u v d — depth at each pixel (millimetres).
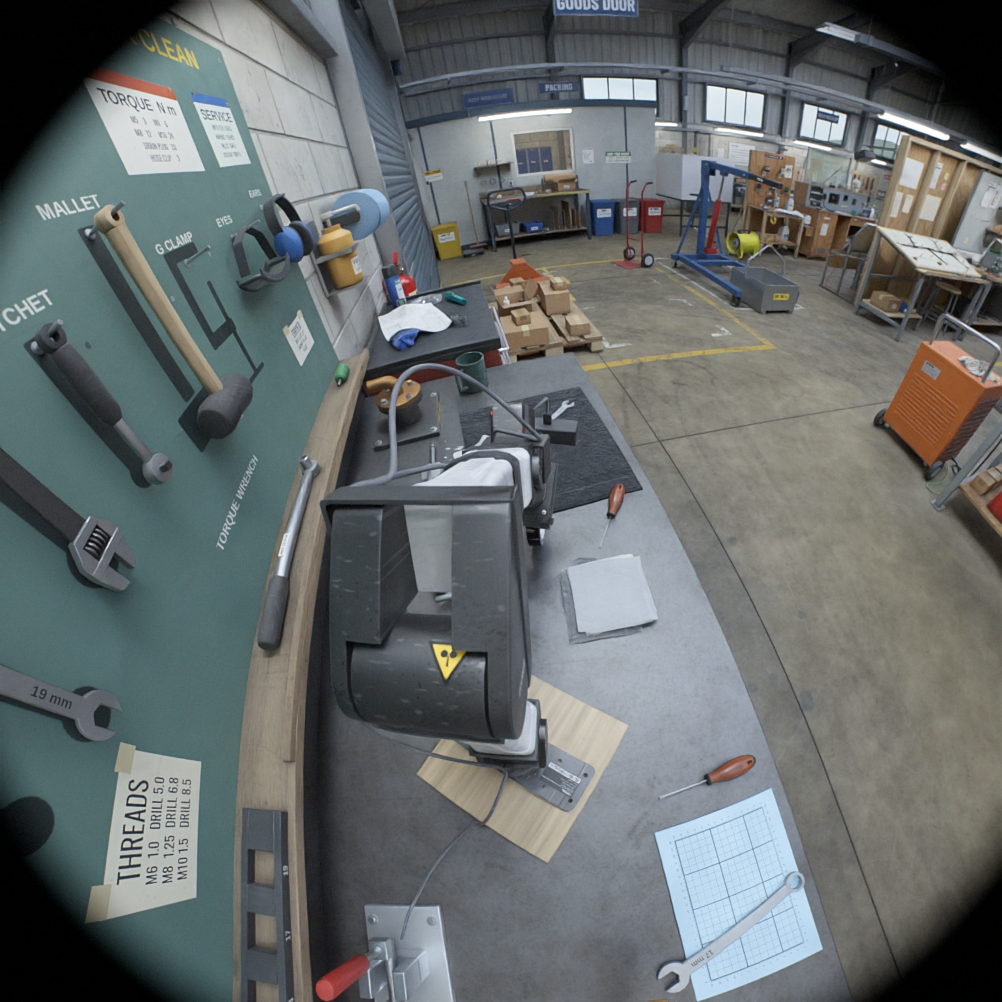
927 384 1490
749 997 208
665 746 451
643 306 3444
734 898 293
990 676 908
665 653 539
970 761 754
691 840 357
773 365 2566
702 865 332
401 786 454
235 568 459
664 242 5331
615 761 450
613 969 264
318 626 620
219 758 318
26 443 174
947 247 2392
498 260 5231
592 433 875
